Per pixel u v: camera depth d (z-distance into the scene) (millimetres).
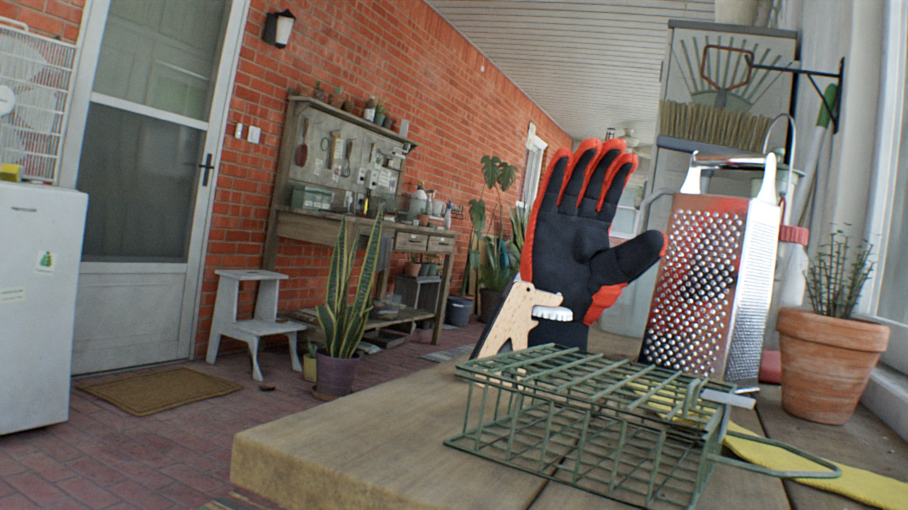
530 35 5372
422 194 5108
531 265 576
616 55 5501
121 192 2589
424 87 5149
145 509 1575
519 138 7744
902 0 898
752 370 587
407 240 3984
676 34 1973
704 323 577
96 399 2297
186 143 2905
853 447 417
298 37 3540
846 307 509
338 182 4136
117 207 2592
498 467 305
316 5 3639
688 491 296
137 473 1773
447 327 5644
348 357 3038
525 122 7873
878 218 890
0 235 1627
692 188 647
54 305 1838
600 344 765
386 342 4296
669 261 619
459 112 5903
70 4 2168
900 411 490
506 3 4681
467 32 5576
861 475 338
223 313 3127
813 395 483
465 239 6573
